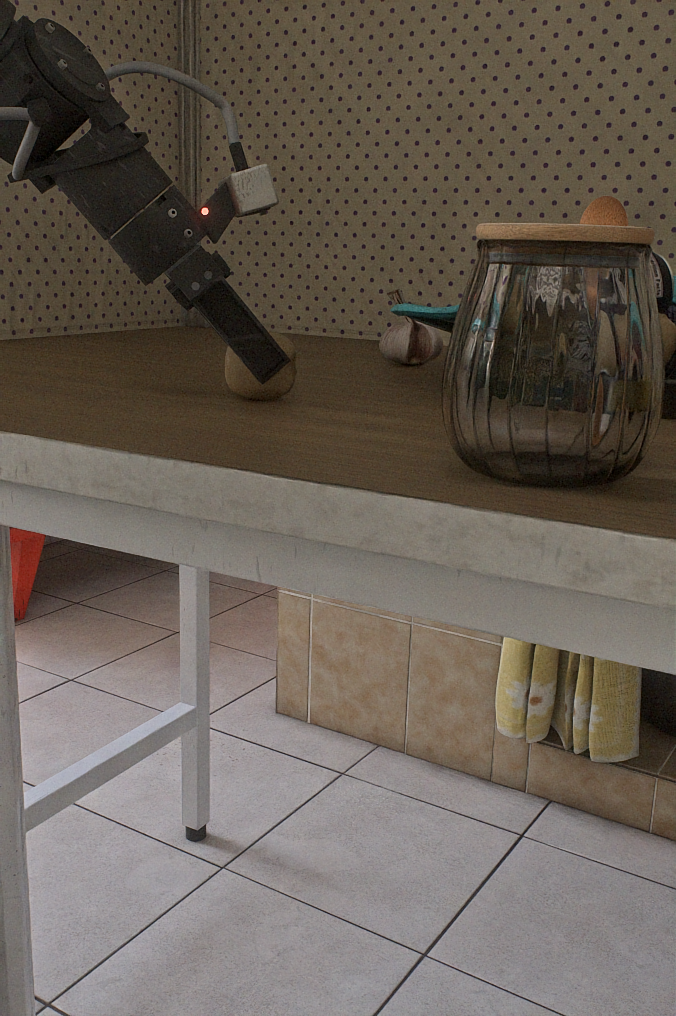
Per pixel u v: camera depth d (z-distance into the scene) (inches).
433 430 23.47
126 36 44.88
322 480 18.05
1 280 40.85
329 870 54.94
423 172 43.88
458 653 64.04
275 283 48.77
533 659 60.51
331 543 18.10
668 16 37.82
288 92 46.34
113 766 49.36
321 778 64.43
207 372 32.86
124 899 51.96
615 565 15.53
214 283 24.24
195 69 48.24
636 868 55.98
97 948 48.29
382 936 49.86
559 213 41.32
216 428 22.85
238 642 86.16
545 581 16.17
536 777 62.79
